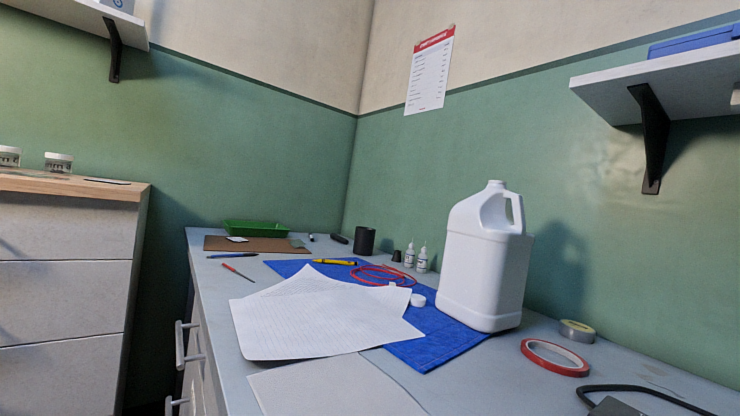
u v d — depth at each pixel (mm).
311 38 1295
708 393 428
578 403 355
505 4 853
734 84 387
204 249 795
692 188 511
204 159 1105
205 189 1118
